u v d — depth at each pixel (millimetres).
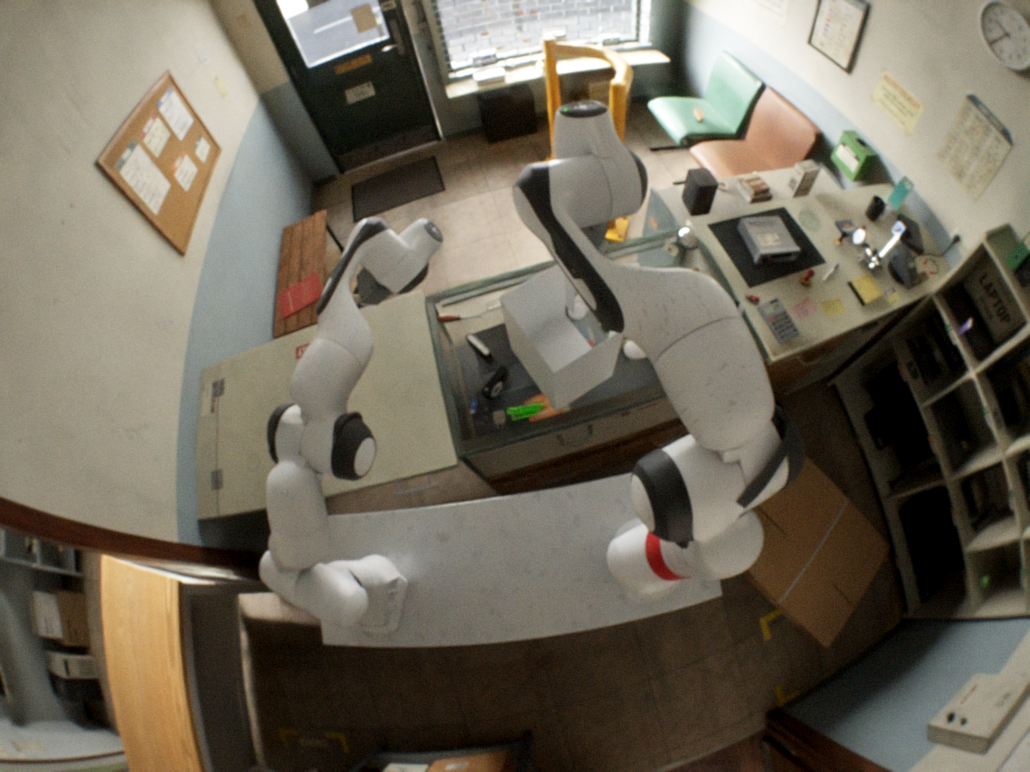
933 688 580
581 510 1029
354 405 1245
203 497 1169
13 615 1125
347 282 729
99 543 680
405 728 1489
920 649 883
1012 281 620
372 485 1129
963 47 539
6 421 481
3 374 494
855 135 1445
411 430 1185
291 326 2060
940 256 1152
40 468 564
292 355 1364
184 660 954
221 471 1203
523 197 494
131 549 789
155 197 1225
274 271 2267
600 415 1129
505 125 3031
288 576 661
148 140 1164
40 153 600
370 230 777
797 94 1773
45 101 565
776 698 1276
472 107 3036
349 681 1623
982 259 906
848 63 1263
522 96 2818
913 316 1230
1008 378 730
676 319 376
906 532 1373
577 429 1187
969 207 912
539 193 475
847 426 1816
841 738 734
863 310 1128
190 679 947
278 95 2426
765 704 1277
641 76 3012
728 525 403
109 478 809
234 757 1119
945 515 1087
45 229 666
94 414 814
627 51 2726
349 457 634
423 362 1277
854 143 1418
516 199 511
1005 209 698
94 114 828
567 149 529
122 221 1037
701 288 379
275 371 1346
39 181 617
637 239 1384
